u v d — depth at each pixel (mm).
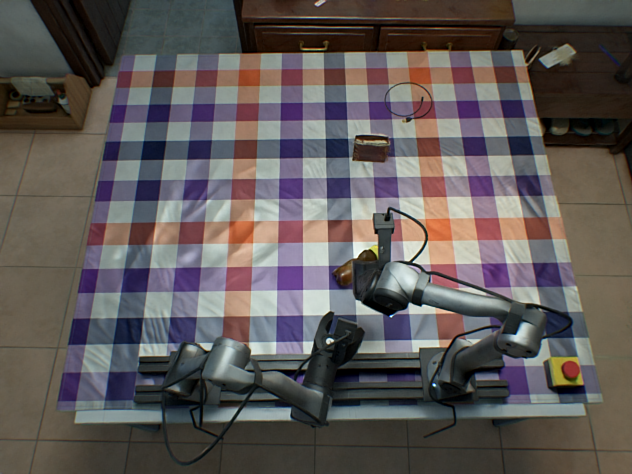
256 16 1786
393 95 1731
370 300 993
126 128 1678
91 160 2550
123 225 1534
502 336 877
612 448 2003
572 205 2441
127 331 1402
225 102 1720
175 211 1553
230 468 1977
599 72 2183
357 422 2044
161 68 1781
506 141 1654
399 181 1594
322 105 1714
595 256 2334
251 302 1435
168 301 1437
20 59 2573
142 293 1447
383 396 1292
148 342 1390
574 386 1316
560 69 2188
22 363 2142
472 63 1787
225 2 2991
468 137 1660
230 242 1510
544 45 2244
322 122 1686
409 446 2008
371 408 1322
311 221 1538
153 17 2944
